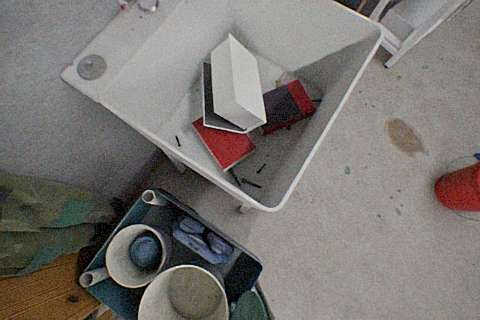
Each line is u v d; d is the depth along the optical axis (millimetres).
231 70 712
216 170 828
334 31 689
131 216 944
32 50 494
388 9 1503
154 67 666
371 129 1460
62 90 604
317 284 1243
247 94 724
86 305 802
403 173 1394
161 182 1368
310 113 835
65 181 800
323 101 861
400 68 1569
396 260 1275
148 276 915
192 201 1343
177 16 637
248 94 729
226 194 1354
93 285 878
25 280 736
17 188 496
